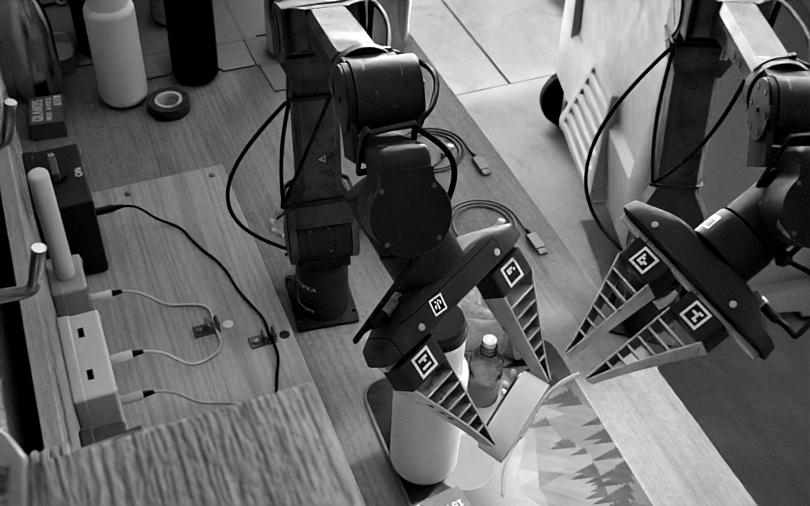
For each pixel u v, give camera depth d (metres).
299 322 1.236
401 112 0.714
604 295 0.838
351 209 0.742
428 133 0.712
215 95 1.580
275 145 1.494
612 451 1.116
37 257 0.462
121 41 1.457
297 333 1.229
